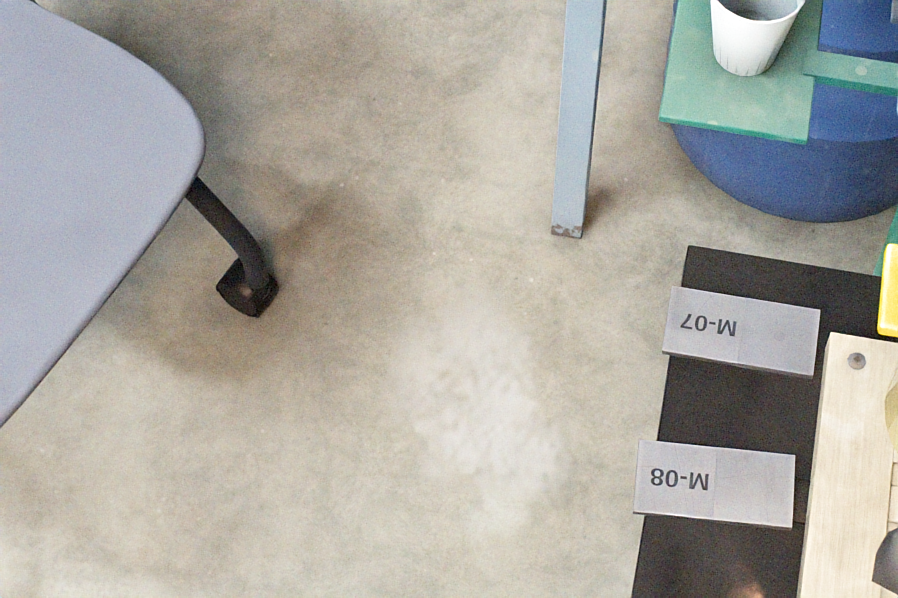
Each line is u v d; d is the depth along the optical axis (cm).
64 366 199.5
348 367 199.6
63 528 189.8
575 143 191.5
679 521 89.4
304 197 210.8
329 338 201.4
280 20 223.9
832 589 85.7
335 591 186.5
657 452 90.8
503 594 186.4
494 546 189.0
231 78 219.4
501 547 189.0
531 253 207.0
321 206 210.1
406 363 199.9
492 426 196.0
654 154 213.9
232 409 197.0
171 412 196.8
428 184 211.7
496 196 210.9
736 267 96.7
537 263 206.3
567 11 172.7
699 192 211.2
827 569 86.2
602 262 206.4
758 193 206.2
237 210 209.9
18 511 190.7
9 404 145.7
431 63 220.5
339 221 209.1
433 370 199.4
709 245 207.6
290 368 199.5
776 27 125.4
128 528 189.9
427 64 220.5
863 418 90.3
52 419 196.3
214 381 198.7
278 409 197.0
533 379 198.9
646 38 222.6
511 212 209.8
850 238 208.1
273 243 207.6
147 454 194.2
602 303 203.7
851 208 205.8
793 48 133.2
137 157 157.9
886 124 191.4
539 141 214.8
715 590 87.6
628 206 210.2
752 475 90.2
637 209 210.0
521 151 214.1
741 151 201.7
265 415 196.6
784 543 88.8
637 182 211.9
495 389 198.2
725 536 89.0
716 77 131.8
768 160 200.2
